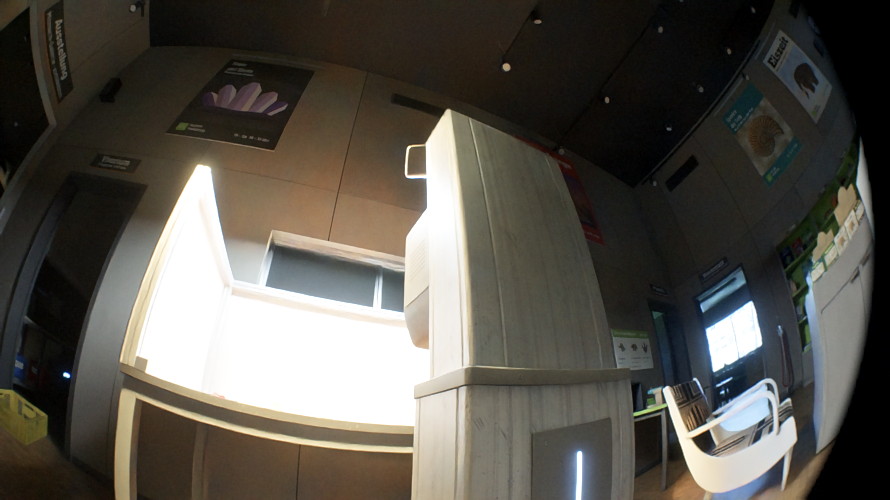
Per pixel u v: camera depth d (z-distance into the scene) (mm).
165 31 2662
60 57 1164
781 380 1156
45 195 1411
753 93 1773
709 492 493
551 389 250
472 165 394
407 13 2896
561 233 400
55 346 1968
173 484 1049
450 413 236
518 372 245
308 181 2393
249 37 3046
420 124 3271
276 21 2909
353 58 3426
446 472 212
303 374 1487
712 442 1593
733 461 456
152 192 1880
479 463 194
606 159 4391
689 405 997
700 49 2149
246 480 1242
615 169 4534
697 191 3333
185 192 825
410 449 685
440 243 374
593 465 218
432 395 273
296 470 1371
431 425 258
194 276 1054
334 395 1482
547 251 366
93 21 1378
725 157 2692
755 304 2016
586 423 241
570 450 220
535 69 3336
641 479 1702
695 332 3048
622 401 275
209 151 2236
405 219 2500
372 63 3488
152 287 657
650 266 3637
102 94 1895
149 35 2623
